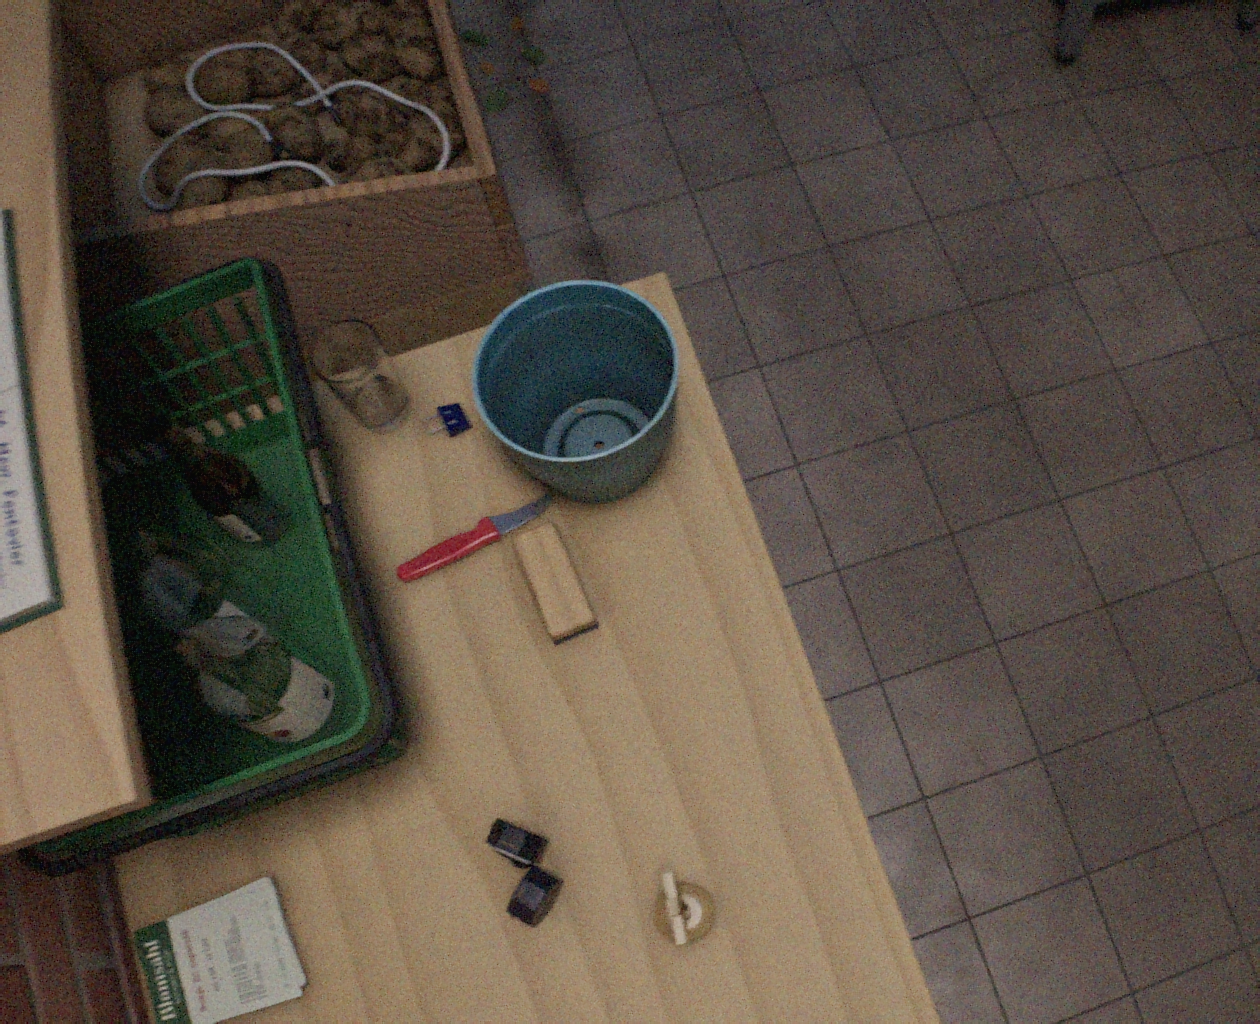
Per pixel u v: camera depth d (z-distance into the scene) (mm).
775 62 2181
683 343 1172
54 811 572
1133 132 2155
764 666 1085
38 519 609
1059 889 1774
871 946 1021
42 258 663
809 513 1928
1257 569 1919
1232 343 2033
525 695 1074
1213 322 2044
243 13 1507
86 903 978
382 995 999
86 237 1086
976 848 1789
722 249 2060
